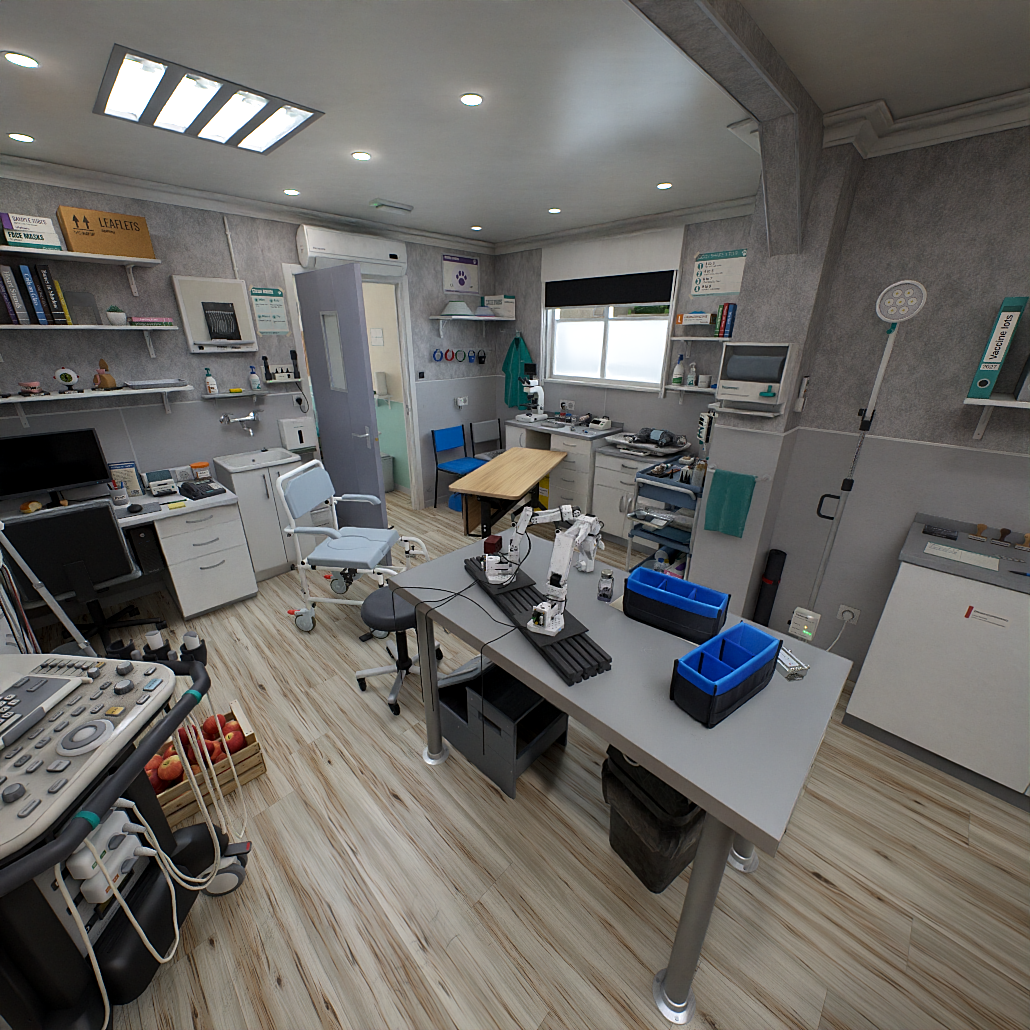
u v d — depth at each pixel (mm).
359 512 3472
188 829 1341
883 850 1562
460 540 3877
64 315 2312
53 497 2564
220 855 1378
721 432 2225
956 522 1874
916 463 1923
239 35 1257
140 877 1207
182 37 1266
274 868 1506
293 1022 1170
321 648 2552
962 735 1724
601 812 1683
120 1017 1178
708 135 1889
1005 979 1250
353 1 1126
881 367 1746
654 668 1182
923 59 1290
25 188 2246
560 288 3916
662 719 1026
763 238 1898
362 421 3050
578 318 3977
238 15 1177
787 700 1080
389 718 2091
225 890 1424
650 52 1329
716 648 1106
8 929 872
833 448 2117
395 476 5083
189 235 2734
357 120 1761
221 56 1353
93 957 883
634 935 1340
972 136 1586
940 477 1882
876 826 1637
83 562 2225
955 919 1378
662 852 1301
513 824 1642
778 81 1308
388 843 1580
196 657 1167
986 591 1568
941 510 1907
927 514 1934
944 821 1655
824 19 1126
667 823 1263
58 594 2242
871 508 2075
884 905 1412
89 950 874
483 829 1625
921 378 1846
